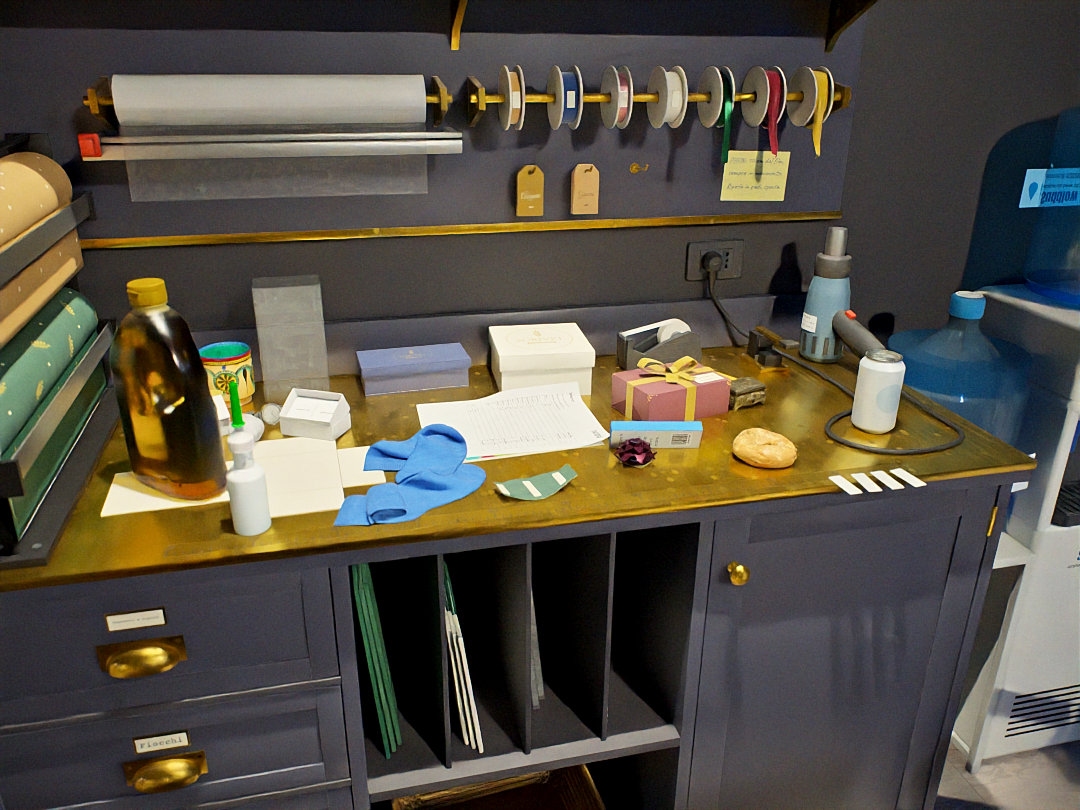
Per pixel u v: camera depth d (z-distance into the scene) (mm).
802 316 1769
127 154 1261
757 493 1184
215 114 1269
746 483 1210
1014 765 1947
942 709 1481
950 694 1471
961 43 1649
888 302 1830
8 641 1033
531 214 1521
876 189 1723
